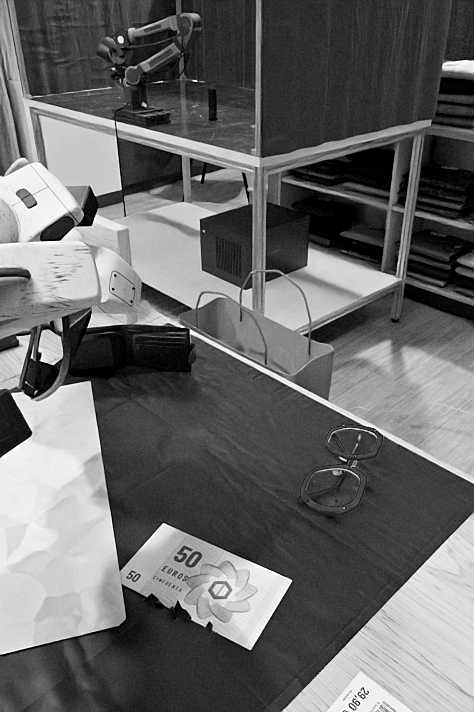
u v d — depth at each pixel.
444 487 0.655
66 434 0.734
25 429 0.337
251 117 2.493
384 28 2.062
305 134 2.004
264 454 0.703
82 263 0.337
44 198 0.513
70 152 4.141
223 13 3.104
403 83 2.252
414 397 2.400
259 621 0.517
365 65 2.074
